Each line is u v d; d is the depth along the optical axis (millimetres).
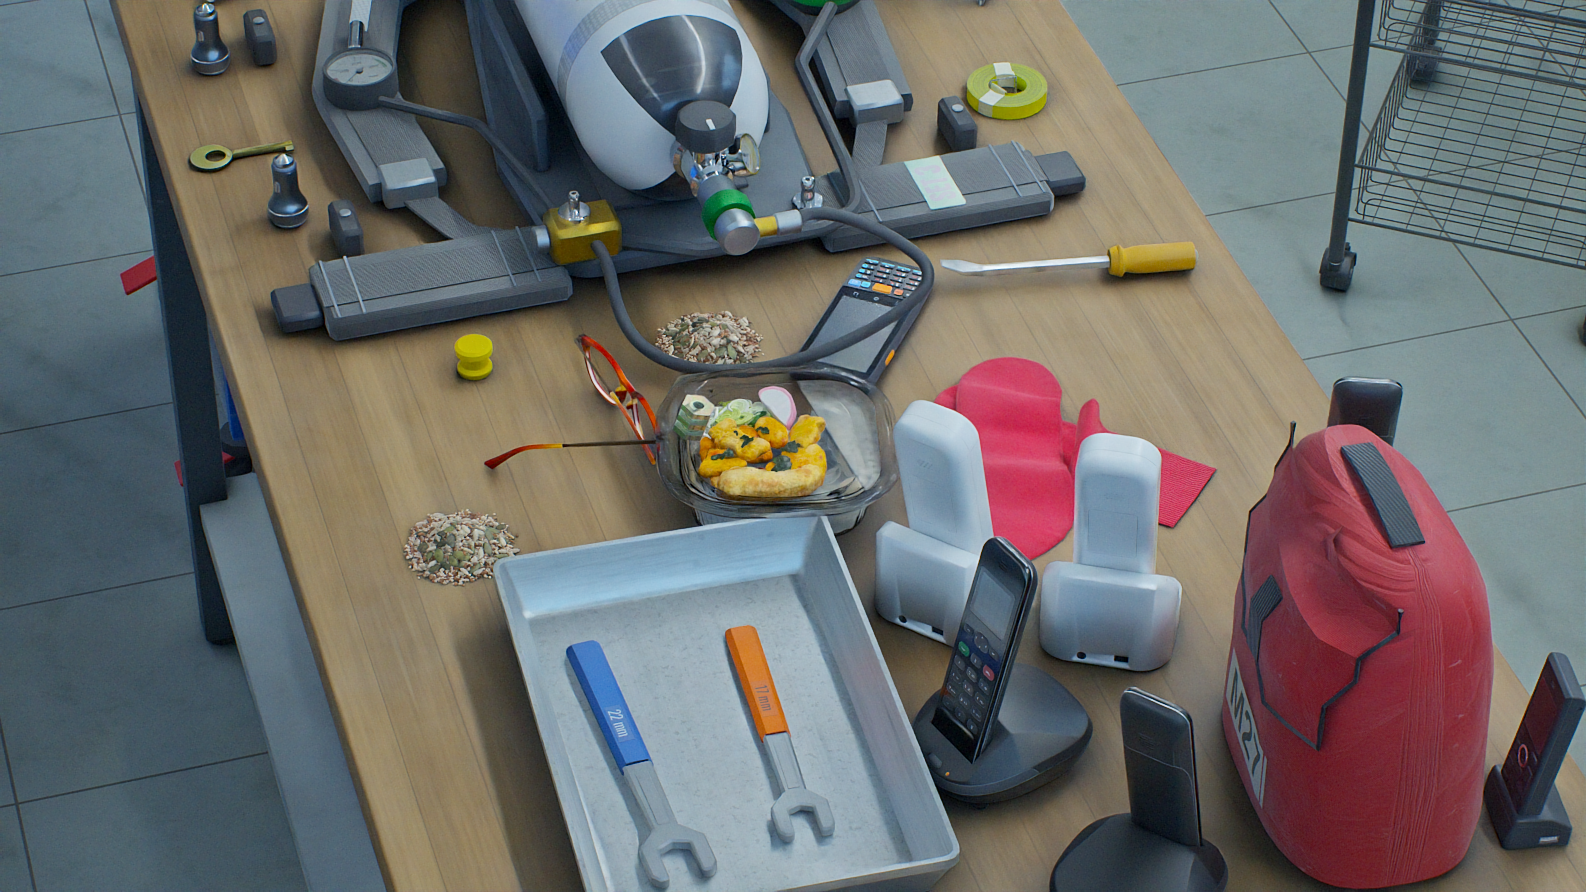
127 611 3975
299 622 3664
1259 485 2774
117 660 3915
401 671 2609
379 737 2557
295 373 2871
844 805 2504
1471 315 4398
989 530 2612
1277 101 4746
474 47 3176
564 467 2785
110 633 3947
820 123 3069
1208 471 2783
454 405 2842
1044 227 3027
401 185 3014
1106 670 2615
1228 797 2518
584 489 2765
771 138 3067
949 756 2503
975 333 2916
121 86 4754
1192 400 2853
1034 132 3133
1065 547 2718
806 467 2709
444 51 3223
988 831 2491
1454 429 4231
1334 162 4641
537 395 2852
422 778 2527
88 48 4822
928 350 2899
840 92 3125
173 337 3664
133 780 3775
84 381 4282
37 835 3714
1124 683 2605
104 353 4323
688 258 2961
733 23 2947
